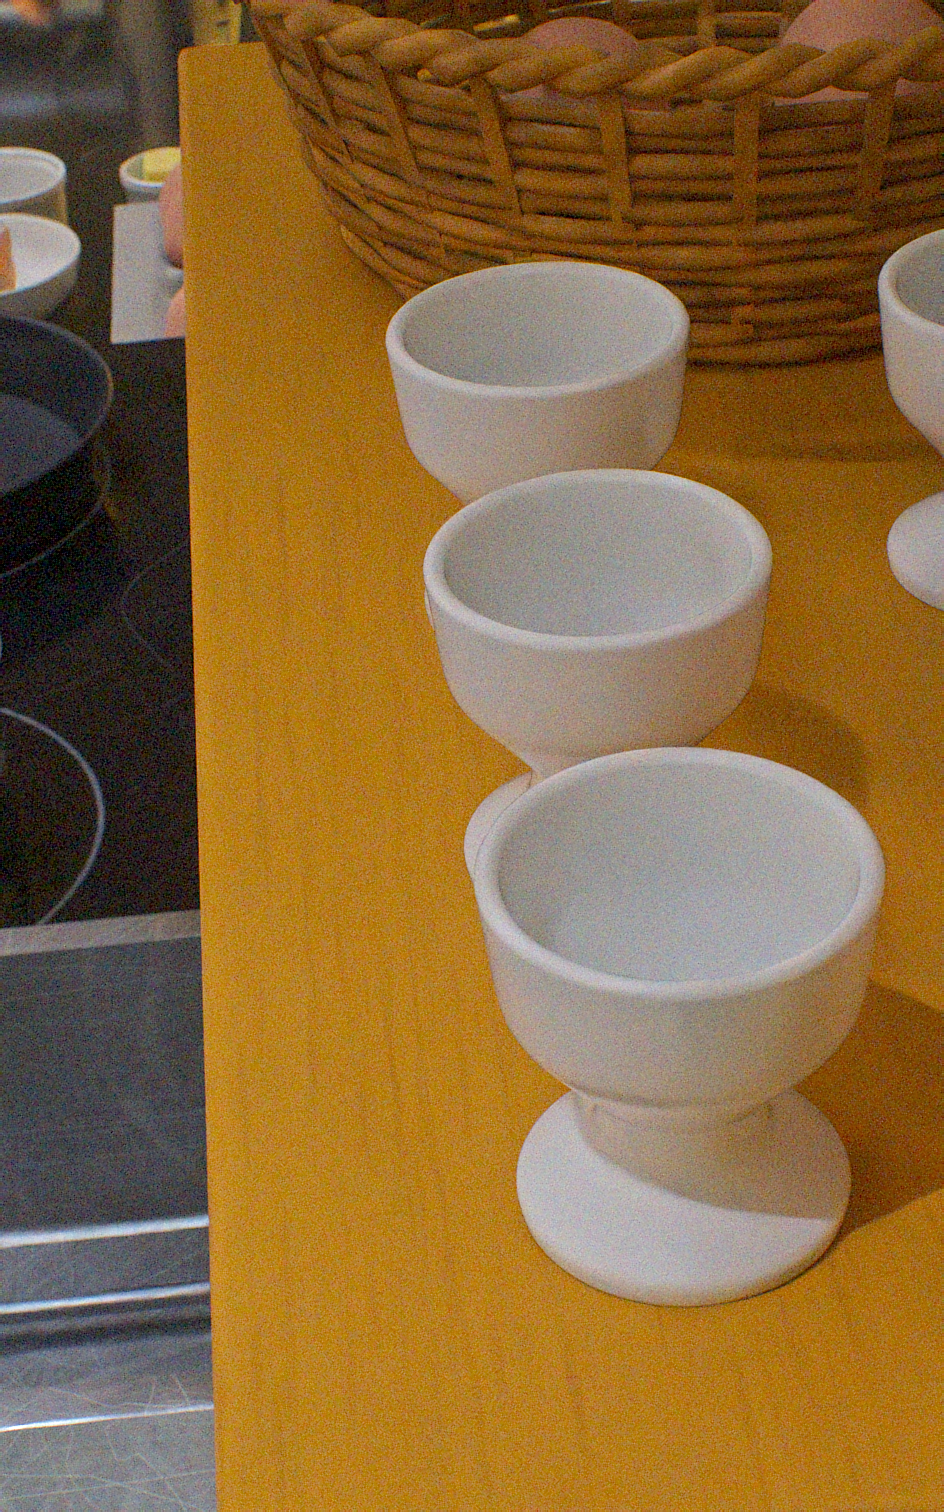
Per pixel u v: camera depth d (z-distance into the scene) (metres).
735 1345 0.364
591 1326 0.368
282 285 0.635
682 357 0.478
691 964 0.383
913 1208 0.383
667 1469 0.348
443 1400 0.359
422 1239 0.383
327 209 0.635
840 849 0.364
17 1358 0.942
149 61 2.152
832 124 0.541
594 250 0.568
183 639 1.302
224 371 0.601
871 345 0.589
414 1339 0.368
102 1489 0.769
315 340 0.611
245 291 0.634
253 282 0.637
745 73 0.522
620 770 0.375
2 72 2.149
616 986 0.337
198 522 0.549
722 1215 0.371
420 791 0.470
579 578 0.447
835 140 0.541
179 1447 0.762
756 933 0.380
